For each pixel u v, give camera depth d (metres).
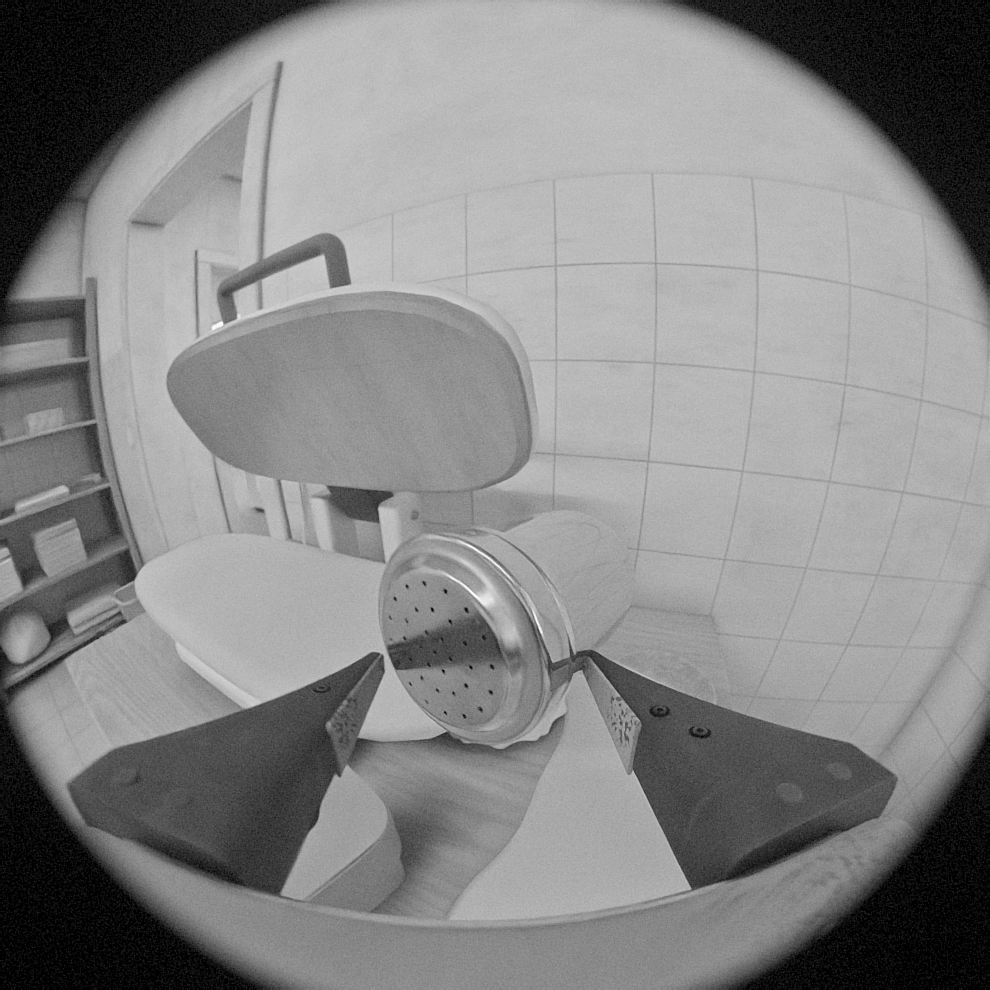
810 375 0.407
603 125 0.384
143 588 0.378
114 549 1.447
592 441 0.558
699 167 0.365
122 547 1.478
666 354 0.477
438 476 0.404
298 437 0.428
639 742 0.067
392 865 0.180
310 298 0.285
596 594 0.111
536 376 0.555
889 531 0.414
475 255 0.520
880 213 0.275
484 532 0.100
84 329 1.257
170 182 0.721
